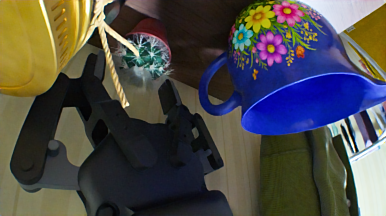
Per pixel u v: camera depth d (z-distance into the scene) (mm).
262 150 242
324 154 150
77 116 139
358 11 105
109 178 57
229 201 210
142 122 92
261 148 247
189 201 50
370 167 450
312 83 127
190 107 244
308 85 131
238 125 308
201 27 159
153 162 68
